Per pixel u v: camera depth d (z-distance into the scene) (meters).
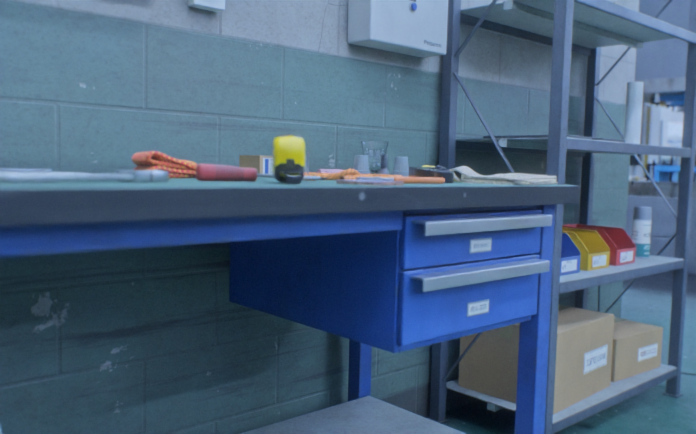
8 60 1.366
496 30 2.403
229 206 0.898
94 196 0.775
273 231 1.002
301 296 1.416
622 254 2.378
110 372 1.560
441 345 2.284
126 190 0.800
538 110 2.679
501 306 1.406
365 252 1.265
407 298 1.207
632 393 2.374
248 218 0.970
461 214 1.295
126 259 1.566
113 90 1.516
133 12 1.534
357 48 2.003
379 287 1.240
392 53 2.104
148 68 1.568
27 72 1.392
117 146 1.532
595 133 2.885
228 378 1.781
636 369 2.511
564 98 1.926
